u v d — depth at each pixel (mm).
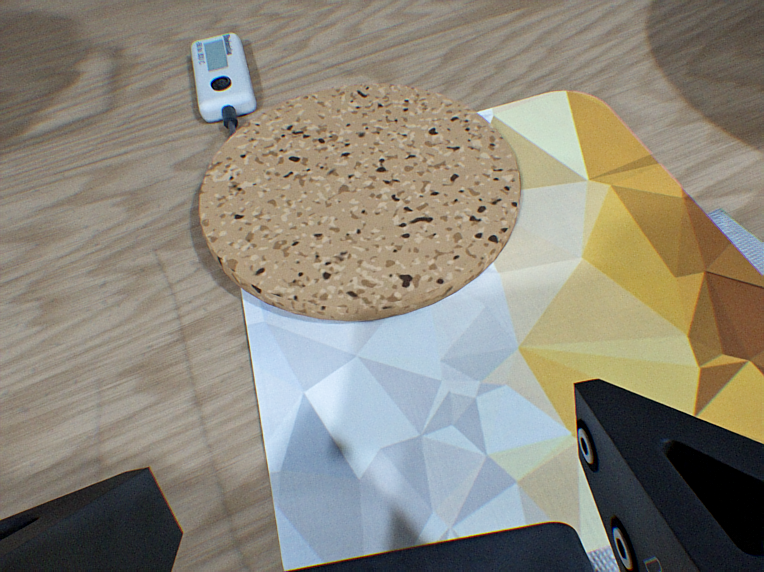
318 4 384
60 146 317
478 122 271
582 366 201
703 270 220
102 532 75
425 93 288
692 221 235
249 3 395
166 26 387
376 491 182
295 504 182
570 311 215
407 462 186
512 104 293
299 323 224
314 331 221
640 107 285
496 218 232
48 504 78
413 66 328
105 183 293
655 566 68
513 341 209
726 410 186
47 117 335
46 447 207
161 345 228
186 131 313
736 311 207
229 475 193
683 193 244
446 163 255
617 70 305
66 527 69
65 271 259
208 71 322
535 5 354
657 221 237
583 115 282
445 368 206
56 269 260
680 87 291
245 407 208
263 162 262
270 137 273
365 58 339
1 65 377
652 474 68
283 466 190
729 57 301
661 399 190
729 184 248
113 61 366
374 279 216
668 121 277
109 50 375
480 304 221
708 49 308
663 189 247
